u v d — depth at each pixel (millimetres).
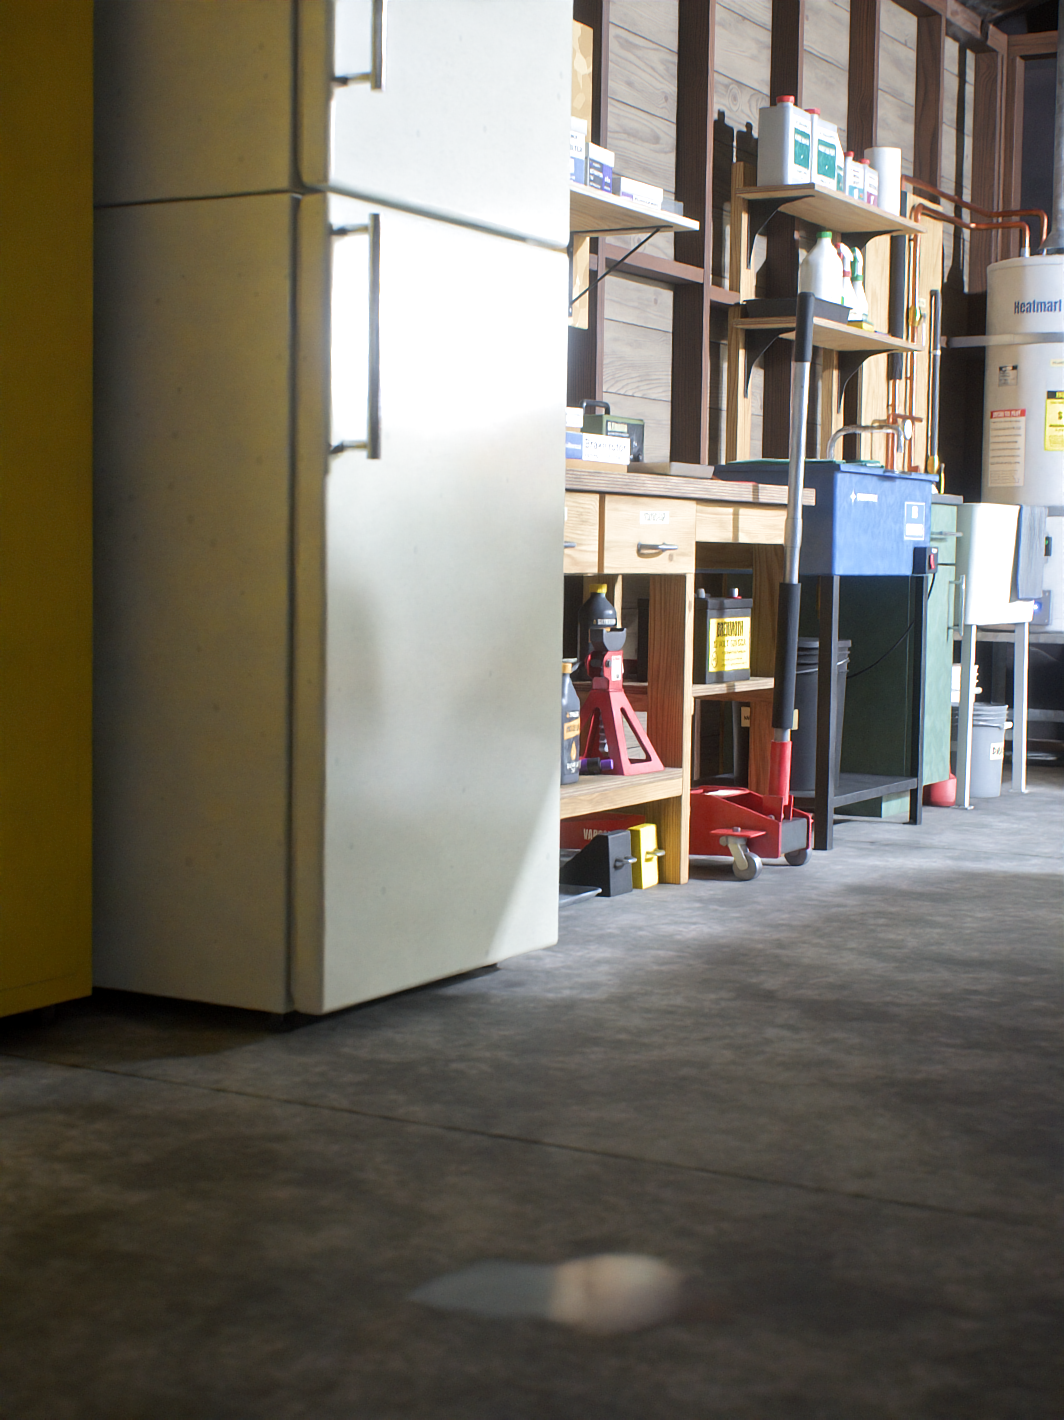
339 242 3088
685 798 4724
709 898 4543
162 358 3218
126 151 3231
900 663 5961
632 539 4410
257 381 3136
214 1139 2625
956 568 6227
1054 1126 2745
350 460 3137
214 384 3174
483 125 3405
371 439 3086
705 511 4742
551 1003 3453
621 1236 2274
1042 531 6607
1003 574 6383
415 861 3336
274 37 3090
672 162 5991
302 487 3107
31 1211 2329
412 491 3280
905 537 5664
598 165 4869
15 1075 2929
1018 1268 2190
